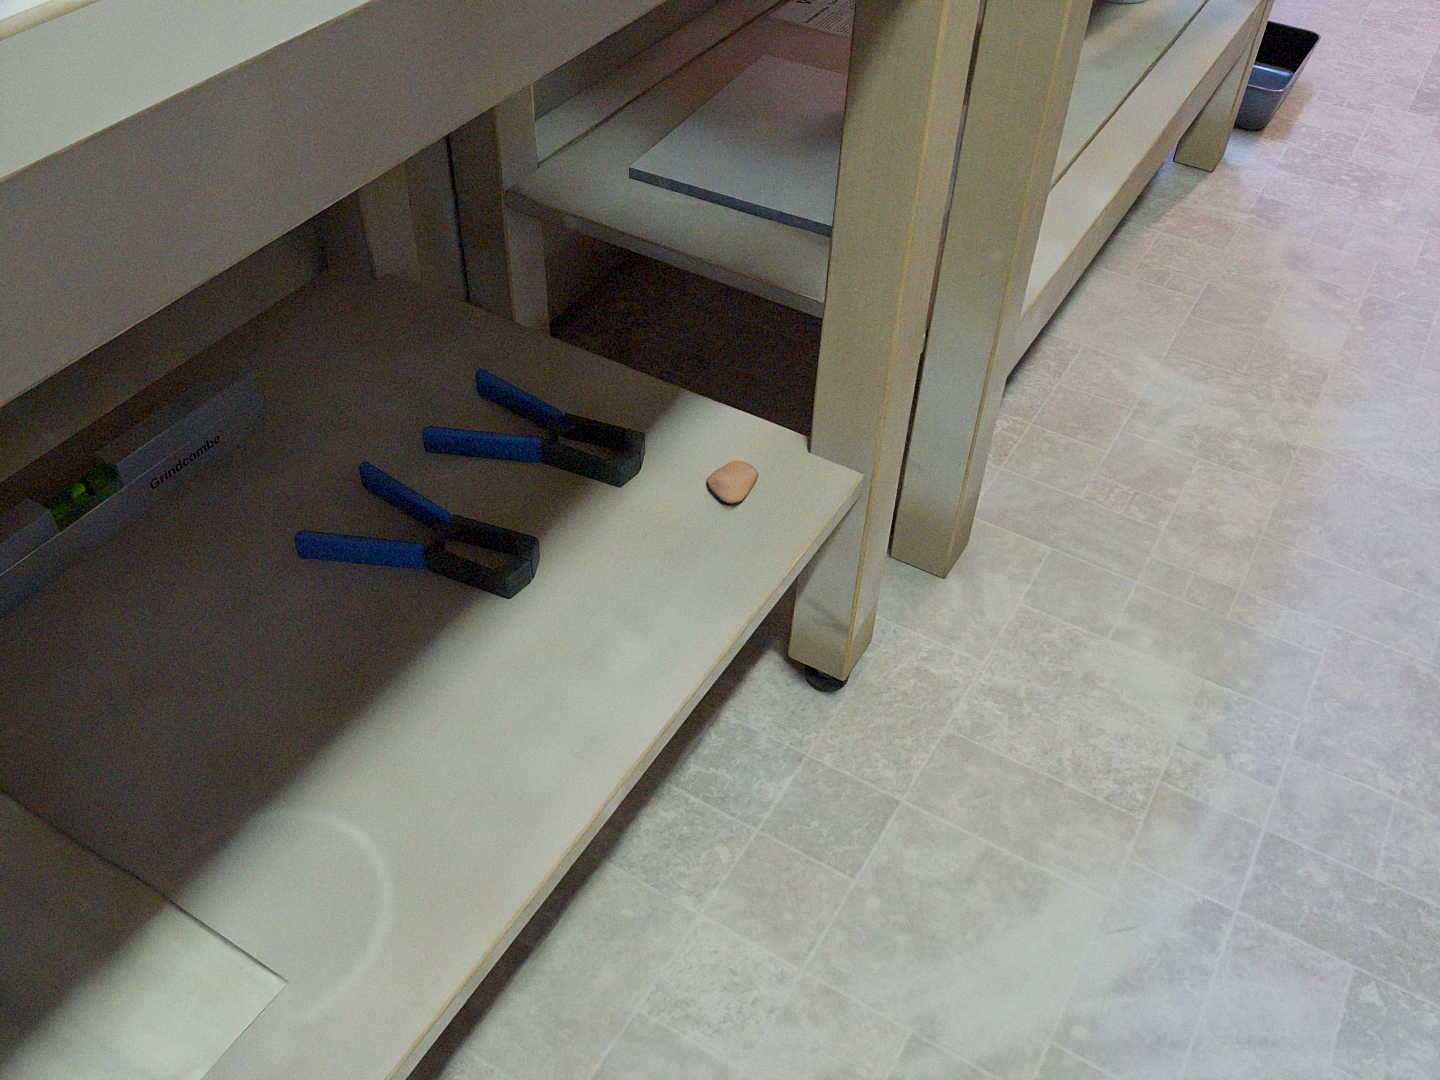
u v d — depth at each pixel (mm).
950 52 741
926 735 1117
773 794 1069
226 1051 630
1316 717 1145
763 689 1148
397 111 387
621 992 941
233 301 1090
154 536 882
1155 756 1109
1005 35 902
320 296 1093
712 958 963
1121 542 1298
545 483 933
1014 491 1349
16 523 815
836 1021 931
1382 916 1005
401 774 749
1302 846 1049
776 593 870
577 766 757
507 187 1252
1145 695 1157
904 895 1005
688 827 1043
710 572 874
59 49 225
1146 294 1624
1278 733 1131
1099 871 1026
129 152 311
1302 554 1294
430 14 383
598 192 1249
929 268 866
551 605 848
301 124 356
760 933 978
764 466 954
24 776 740
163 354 1046
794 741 1108
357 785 742
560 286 1531
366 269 1108
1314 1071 915
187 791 736
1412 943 990
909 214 799
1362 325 1589
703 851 1028
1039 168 963
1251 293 1633
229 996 647
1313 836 1056
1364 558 1293
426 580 860
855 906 997
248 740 763
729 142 1303
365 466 907
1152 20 1589
